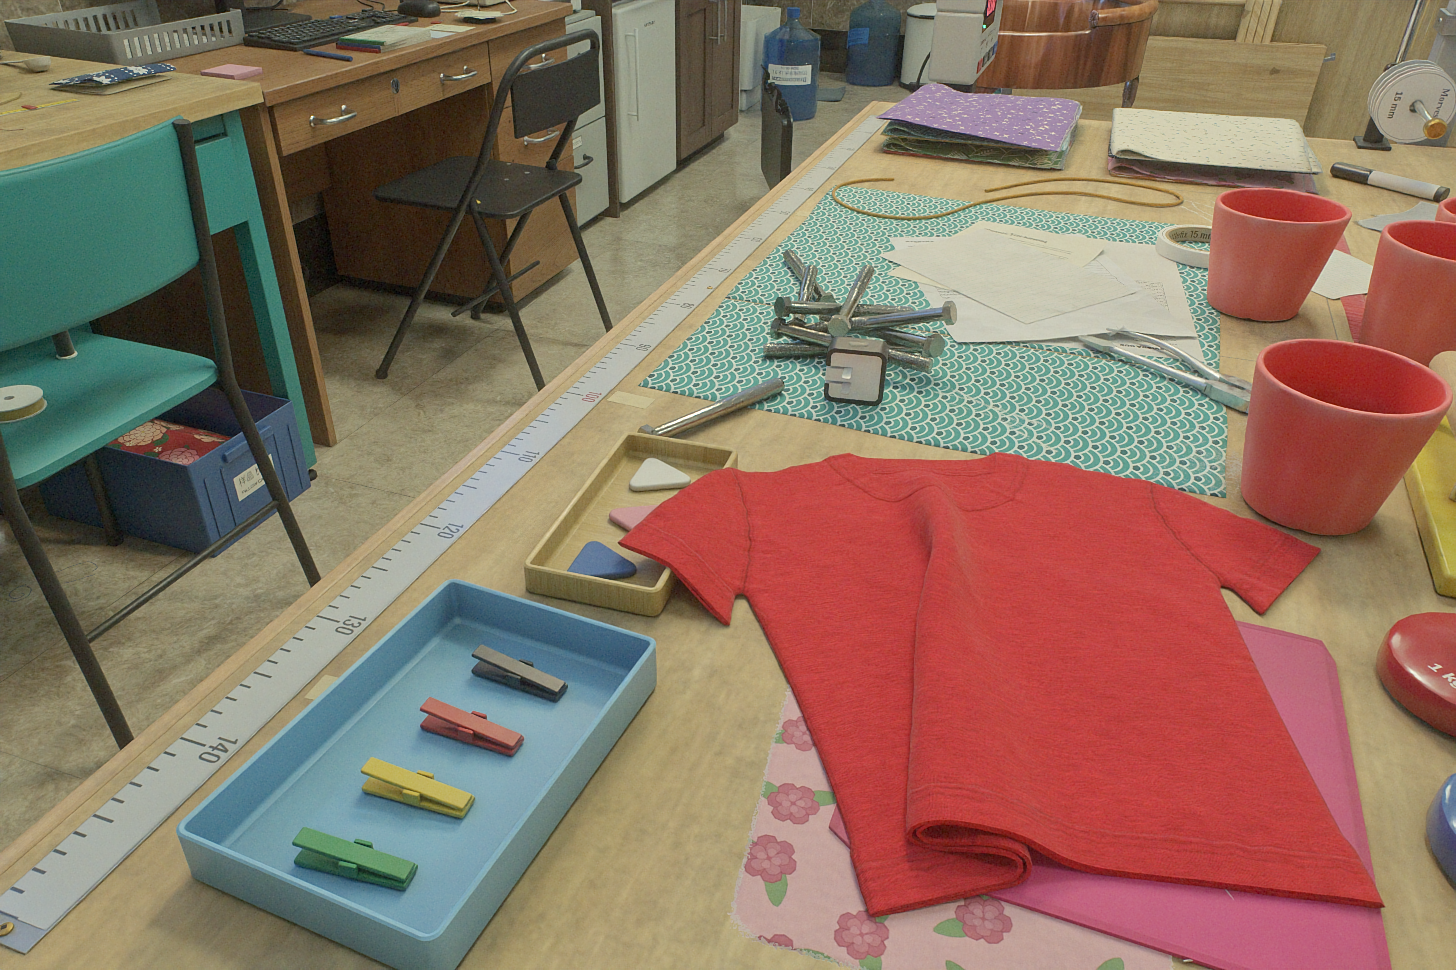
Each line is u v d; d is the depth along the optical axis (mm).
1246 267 957
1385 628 612
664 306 996
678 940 436
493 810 487
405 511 700
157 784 501
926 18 5318
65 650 1780
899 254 1121
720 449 736
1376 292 902
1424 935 446
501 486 724
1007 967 428
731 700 554
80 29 2228
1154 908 450
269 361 2088
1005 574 638
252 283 2003
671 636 596
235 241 2154
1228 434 802
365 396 2560
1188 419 821
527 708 543
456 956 420
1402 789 512
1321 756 524
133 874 461
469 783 501
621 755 520
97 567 1971
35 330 1330
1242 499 726
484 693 552
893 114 1459
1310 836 478
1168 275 1079
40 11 2191
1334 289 1046
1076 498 716
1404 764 525
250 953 430
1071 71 2410
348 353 2761
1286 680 570
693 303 1003
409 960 414
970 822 457
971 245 1145
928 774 483
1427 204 1235
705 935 438
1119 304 1012
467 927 423
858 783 498
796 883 459
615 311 3022
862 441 787
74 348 1695
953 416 821
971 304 1009
